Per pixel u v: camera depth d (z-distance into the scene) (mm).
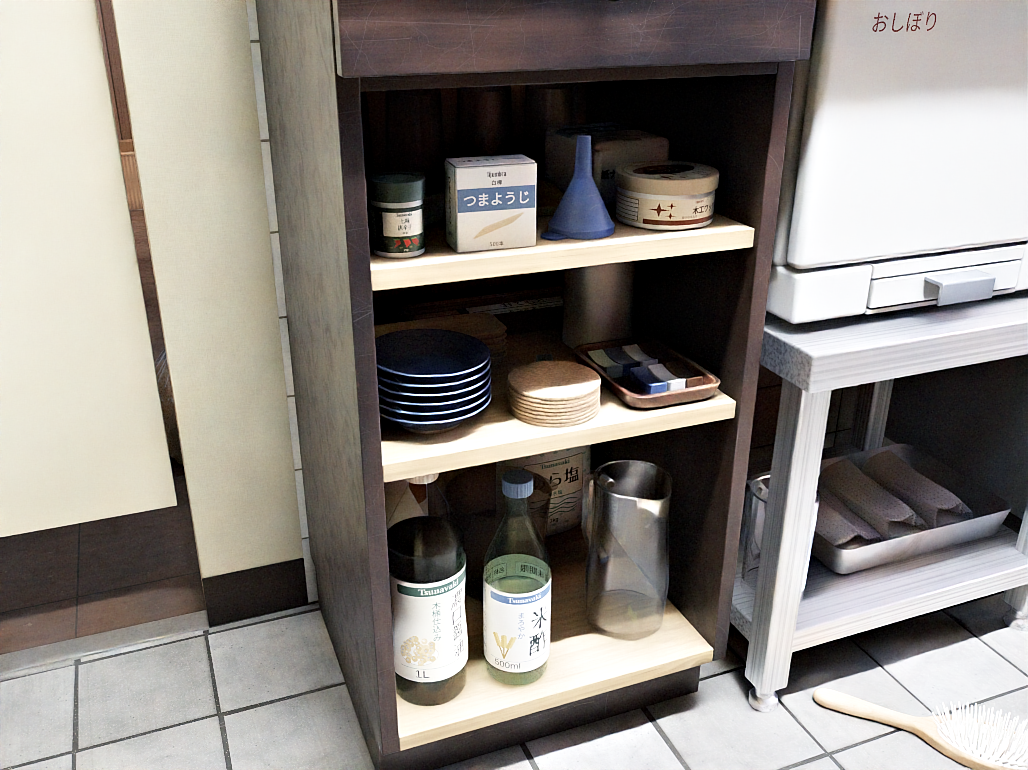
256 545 1233
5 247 1034
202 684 1151
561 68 721
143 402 1154
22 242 1038
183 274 1069
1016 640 1230
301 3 756
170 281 1066
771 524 1023
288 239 1017
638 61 741
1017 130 948
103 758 1043
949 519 1248
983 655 1204
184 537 1445
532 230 809
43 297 1067
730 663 1188
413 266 764
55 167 1022
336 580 1062
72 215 1047
